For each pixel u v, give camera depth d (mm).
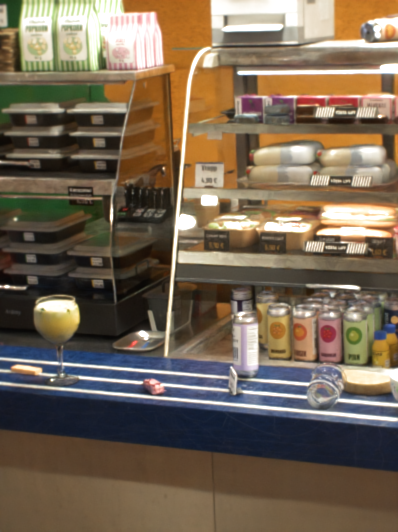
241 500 3359
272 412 2942
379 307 3426
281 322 3385
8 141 3932
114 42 3714
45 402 3147
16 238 3826
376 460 2850
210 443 2998
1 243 3986
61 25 3757
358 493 3229
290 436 2917
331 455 2889
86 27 3723
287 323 3393
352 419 2874
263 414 2933
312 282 3306
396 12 5225
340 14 5313
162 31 5625
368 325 3368
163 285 3680
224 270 3399
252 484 3337
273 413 2935
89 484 3527
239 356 3160
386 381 3013
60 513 3583
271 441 2938
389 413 2901
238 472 3345
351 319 3304
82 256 3750
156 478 3442
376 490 3209
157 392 3082
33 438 3565
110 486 3502
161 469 3431
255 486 3335
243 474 3341
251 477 3334
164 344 3581
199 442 3009
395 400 2984
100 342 3628
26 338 3702
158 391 3074
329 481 3252
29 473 3594
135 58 3700
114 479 3493
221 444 2988
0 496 3648
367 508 3228
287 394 3059
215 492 3383
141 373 3267
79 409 3115
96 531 3550
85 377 3248
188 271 3437
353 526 3253
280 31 3500
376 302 3420
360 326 3307
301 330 3362
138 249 3788
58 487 3567
